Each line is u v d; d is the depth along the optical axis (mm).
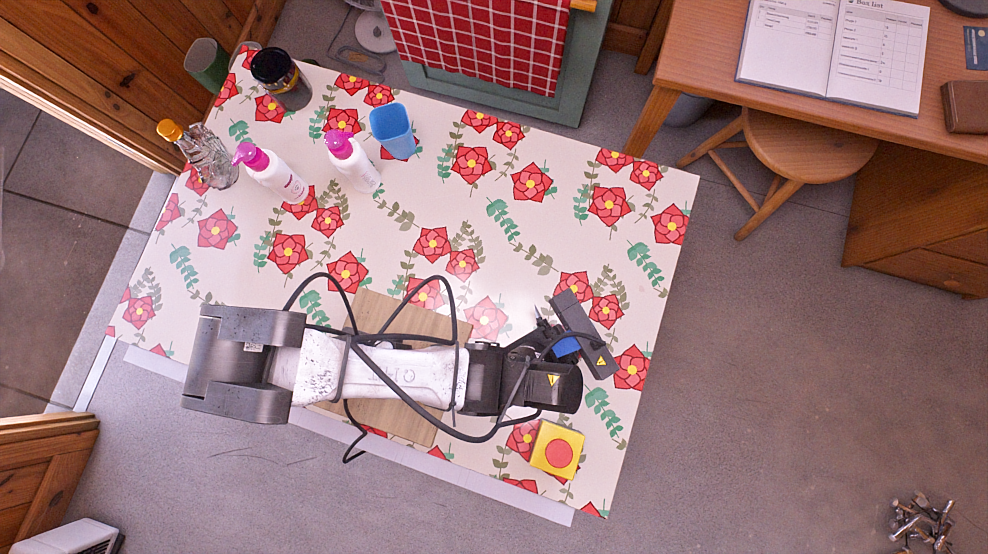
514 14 1044
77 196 1669
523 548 1389
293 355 408
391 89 914
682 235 834
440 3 1079
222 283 854
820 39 842
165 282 859
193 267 862
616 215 846
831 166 1108
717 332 1483
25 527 1350
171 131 734
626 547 1377
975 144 804
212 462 1474
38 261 1628
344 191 878
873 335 1461
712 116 1623
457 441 784
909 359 1443
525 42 1123
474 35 1155
